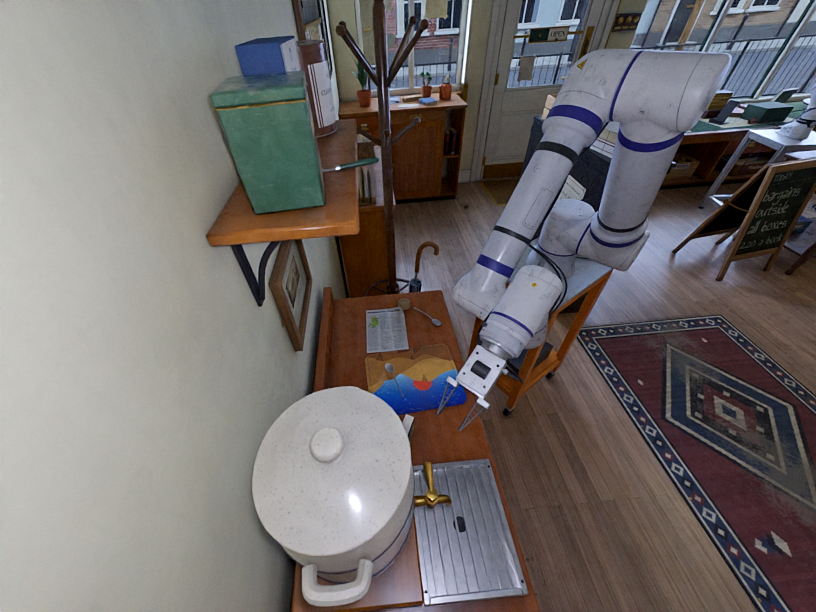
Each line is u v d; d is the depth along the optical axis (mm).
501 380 1757
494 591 640
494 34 3115
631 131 730
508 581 665
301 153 438
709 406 1809
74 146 264
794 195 2276
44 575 214
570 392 1921
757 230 2370
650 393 1884
